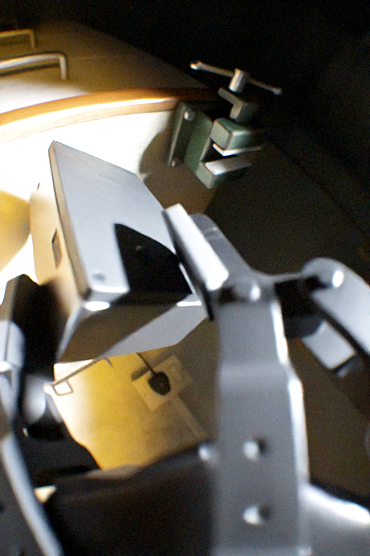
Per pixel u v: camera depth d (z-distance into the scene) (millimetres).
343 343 53
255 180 1088
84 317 56
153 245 87
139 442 477
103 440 459
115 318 65
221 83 1137
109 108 158
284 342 703
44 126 137
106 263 61
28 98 174
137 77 245
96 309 56
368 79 1201
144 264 73
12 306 61
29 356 59
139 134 200
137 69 263
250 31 871
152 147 225
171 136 221
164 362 560
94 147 182
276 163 1246
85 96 153
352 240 1096
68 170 91
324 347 54
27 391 53
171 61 863
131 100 164
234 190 1001
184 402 551
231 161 229
